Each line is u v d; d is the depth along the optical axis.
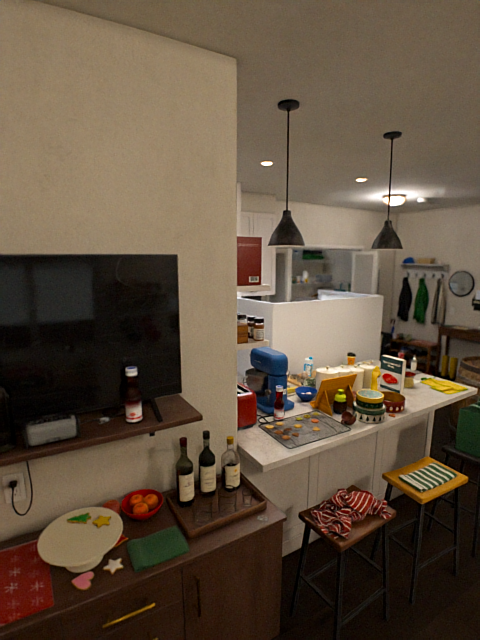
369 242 6.186
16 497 1.316
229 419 1.765
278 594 1.530
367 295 3.607
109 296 1.256
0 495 1.291
